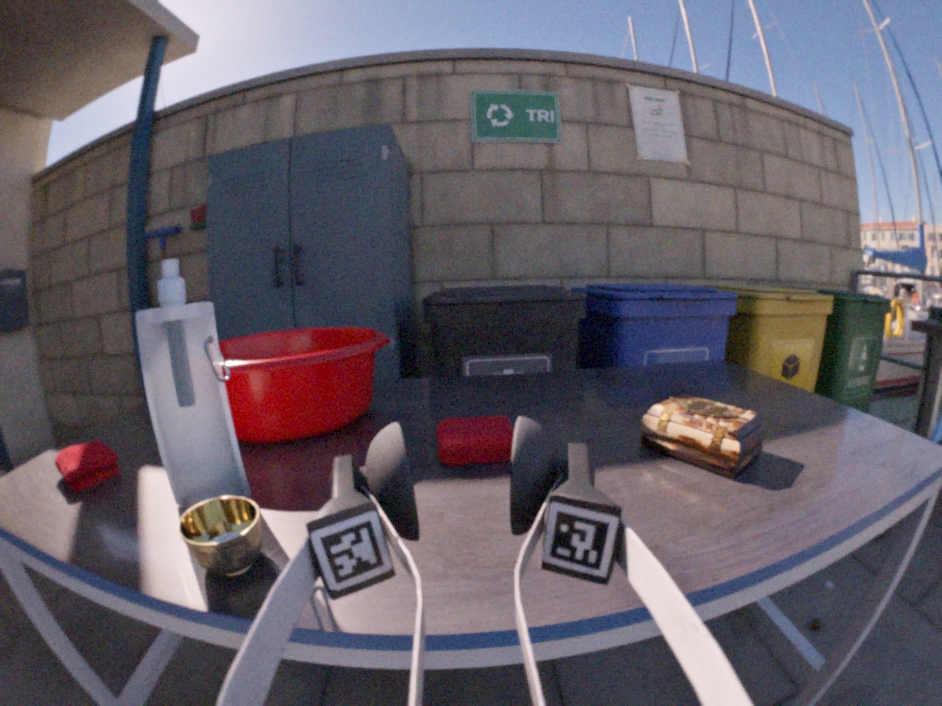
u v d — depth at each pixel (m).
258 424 0.522
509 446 0.490
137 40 1.139
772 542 0.276
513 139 1.589
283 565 0.289
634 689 0.702
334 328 0.833
